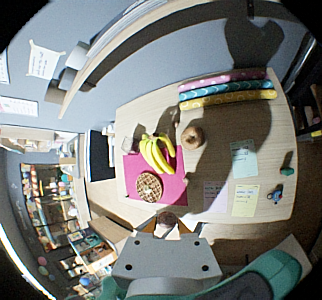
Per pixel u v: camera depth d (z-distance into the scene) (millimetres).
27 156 1655
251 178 338
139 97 646
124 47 277
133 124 657
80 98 549
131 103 681
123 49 286
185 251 77
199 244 85
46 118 641
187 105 445
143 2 63
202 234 1217
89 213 2981
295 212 581
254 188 327
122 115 722
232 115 384
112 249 1315
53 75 272
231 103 374
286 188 248
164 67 419
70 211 2576
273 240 670
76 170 1273
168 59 368
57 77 298
